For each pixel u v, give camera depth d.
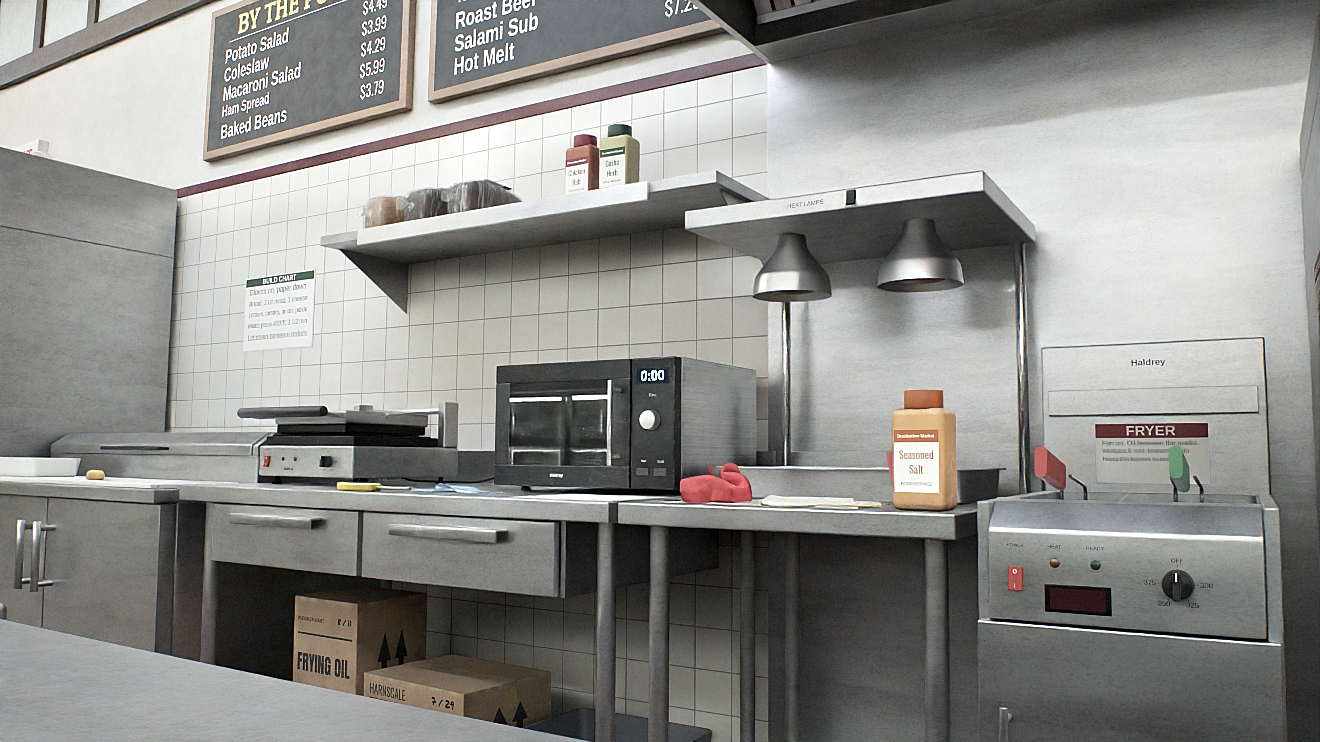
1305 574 1.857
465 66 3.109
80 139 4.416
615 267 2.774
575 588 1.909
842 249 2.232
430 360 3.123
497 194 2.766
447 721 0.309
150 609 2.507
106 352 3.616
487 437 2.973
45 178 3.445
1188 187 2.019
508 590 1.929
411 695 2.311
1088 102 2.137
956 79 2.297
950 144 2.292
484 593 2.931
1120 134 2.097
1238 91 1.982
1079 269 2.121
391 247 2.949
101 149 4.310
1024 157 2.201
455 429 2.802
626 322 2.740
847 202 1.856
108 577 2.621
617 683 2.662
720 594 2.520
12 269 3.339
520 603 2.857
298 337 3.468
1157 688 1.306
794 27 2.403
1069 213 2.141
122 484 2.607
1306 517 1.864
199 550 2.605
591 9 2.860
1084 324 2.107
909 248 1.905
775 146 2.533
